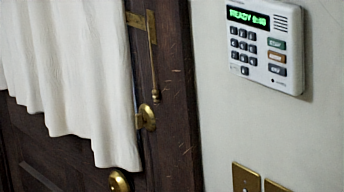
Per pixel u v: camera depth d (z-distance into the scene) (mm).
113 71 1488
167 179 1456
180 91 1318
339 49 996
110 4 1424
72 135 1842
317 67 1041
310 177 1128
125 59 1462
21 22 1809
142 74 1465
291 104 1112
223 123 1273
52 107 1737
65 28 1621
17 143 2214
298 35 1030
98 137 1569
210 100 1284
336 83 1020
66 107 1750
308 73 1060
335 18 985
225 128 1273
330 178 1091
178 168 1407
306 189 1145
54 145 1960
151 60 1348
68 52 1642
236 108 1229
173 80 1325
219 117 1278
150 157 1544
